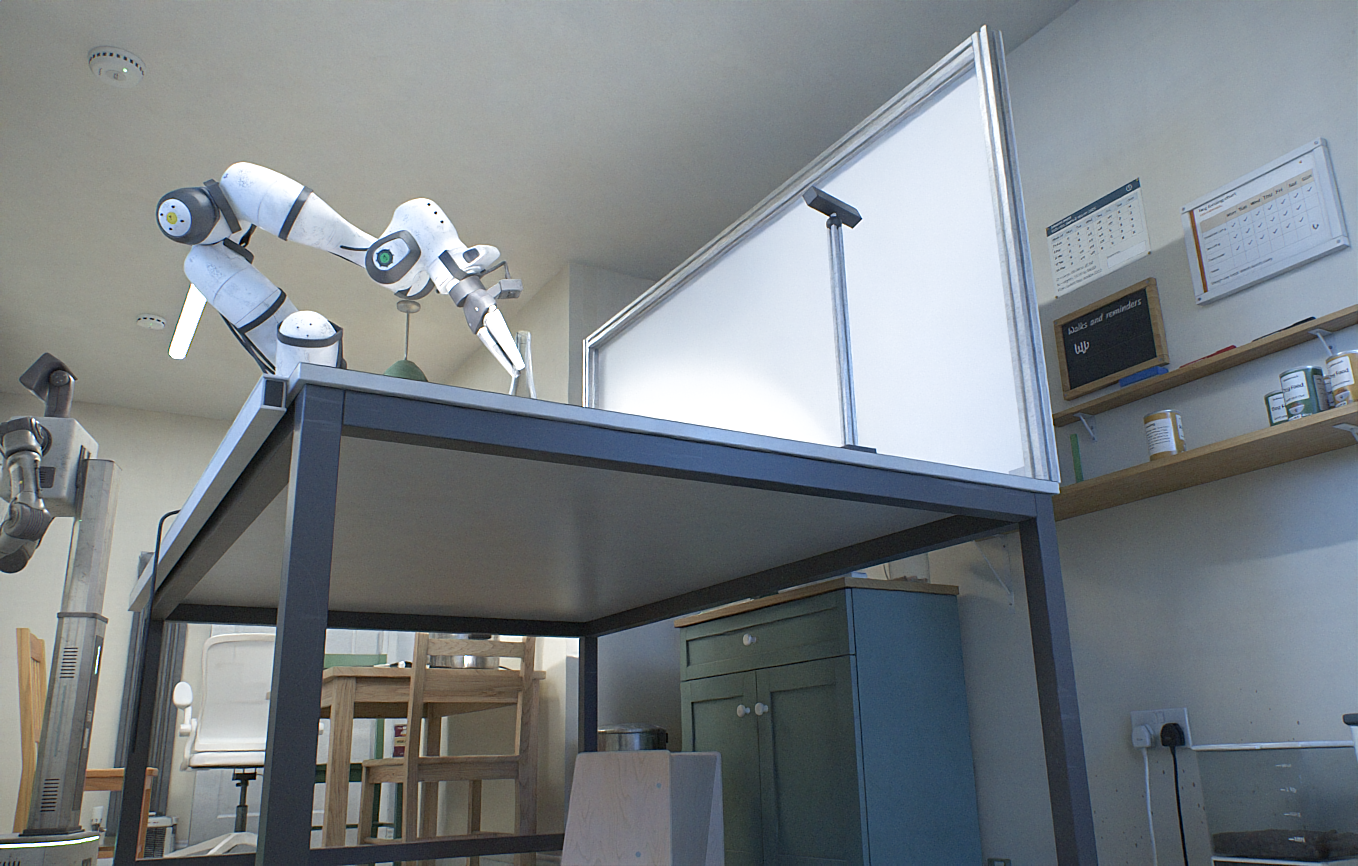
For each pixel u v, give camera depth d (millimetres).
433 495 1794
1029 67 3016
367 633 6020
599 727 3640
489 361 4985
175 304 4574
